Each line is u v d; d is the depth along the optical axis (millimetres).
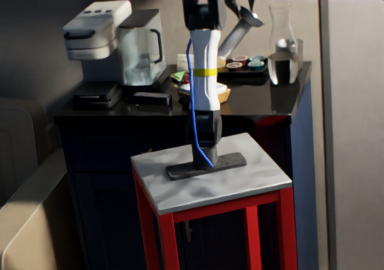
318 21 2600
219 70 2620
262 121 2310
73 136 2537
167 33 2774
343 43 2607
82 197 2630
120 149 2515
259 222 2480
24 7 2894
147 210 2289
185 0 2023
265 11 2638
